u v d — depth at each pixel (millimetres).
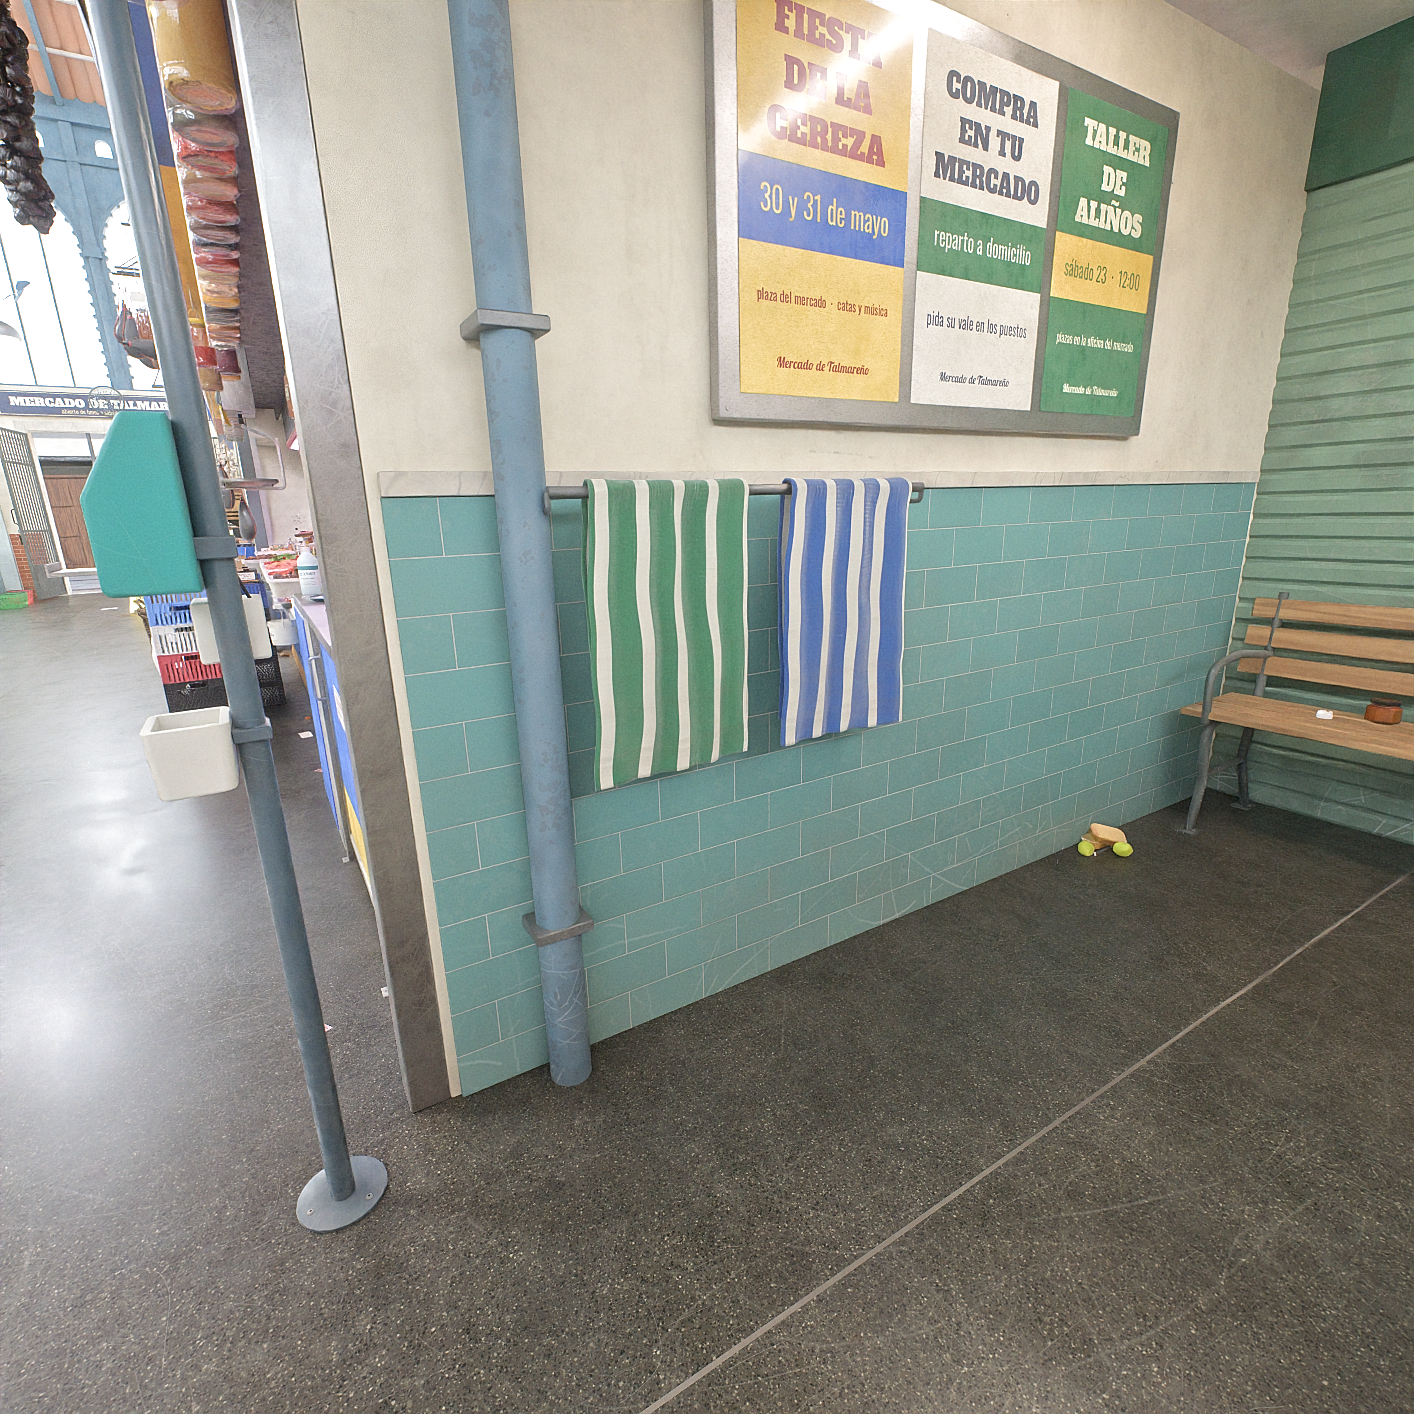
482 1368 1035
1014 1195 1268
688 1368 1027
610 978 1644
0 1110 1521
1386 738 2167
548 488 1227
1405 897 2154
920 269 1628
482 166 1093
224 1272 1178
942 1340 1052
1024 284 1802
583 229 1278
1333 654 2474
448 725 1333
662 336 1394
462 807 1380
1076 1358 1025
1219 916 2086
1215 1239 1183
